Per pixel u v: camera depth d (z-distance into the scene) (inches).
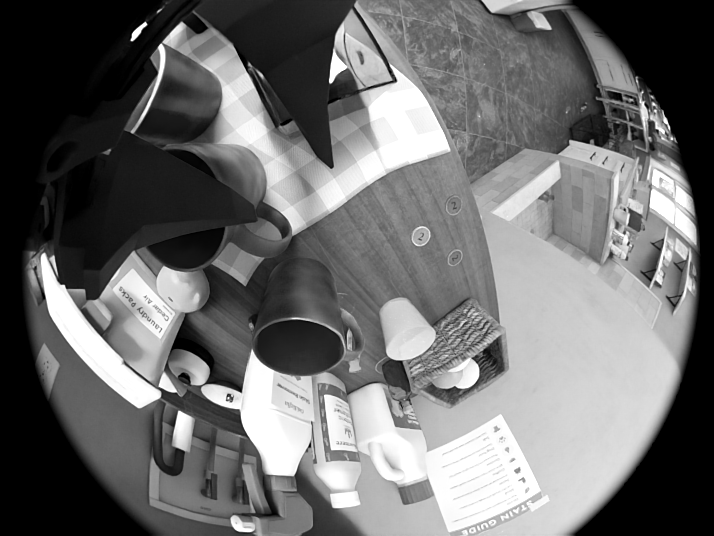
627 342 6.83
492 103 37.55
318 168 7.10
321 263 9.03
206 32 2.59
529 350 15.12
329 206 7.91
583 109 33.99
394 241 9.32
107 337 3.31
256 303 9.53
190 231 2.46
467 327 10.91
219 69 4.02
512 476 7.71
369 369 14.20
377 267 9.84
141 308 5.65
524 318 17.60
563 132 42.60
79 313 2.07
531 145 45.06
